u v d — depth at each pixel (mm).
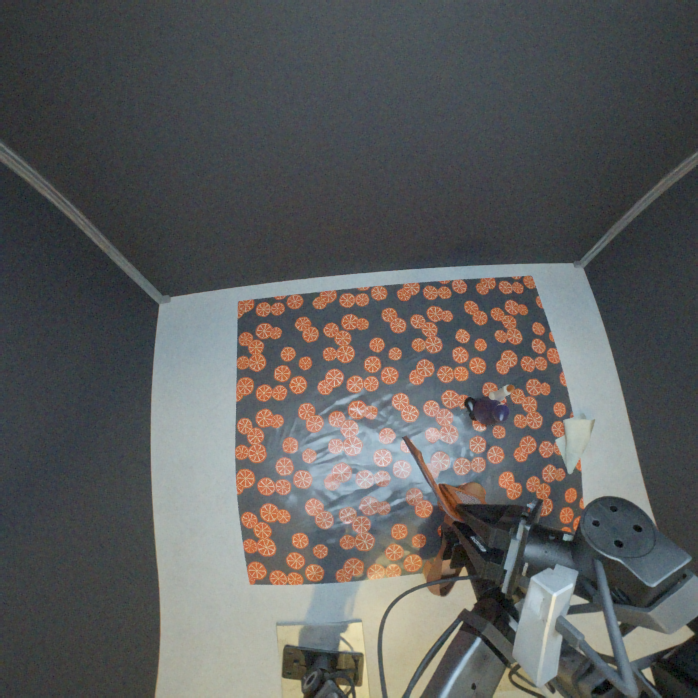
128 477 668
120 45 321
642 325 723
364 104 450
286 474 774
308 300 917
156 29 312
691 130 496
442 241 827
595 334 874
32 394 436
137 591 596
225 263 821
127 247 685
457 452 783
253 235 734
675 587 199
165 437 803
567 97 430
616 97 431
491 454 778
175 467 778
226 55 348
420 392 832
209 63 353
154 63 341
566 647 477
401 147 540
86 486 524
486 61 381
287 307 912
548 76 399
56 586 429
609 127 480
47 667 412
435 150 548
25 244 439
